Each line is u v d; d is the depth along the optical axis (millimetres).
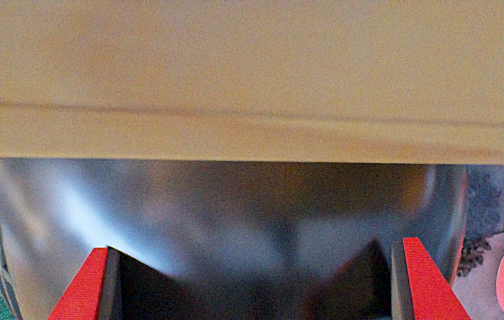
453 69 123
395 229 188
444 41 121
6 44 94
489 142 131
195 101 106
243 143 111
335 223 181
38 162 194
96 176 186
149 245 182
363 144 120
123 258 184
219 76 107
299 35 110
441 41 121
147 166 182
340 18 112
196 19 103
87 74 99
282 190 180
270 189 179
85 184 187
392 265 182
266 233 179
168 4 101
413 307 172
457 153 128
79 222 188
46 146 99
